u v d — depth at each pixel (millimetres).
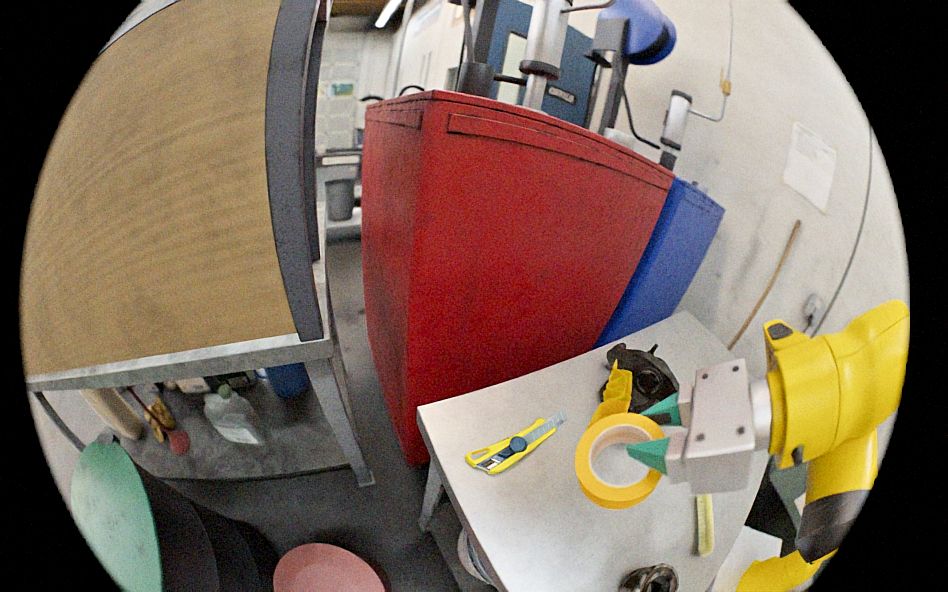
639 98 1136
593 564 203
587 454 200
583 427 367
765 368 779
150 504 166
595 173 441
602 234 558
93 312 137
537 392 412
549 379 436
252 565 392
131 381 230
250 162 210
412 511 900
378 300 821
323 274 533
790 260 616
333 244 2465
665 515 245
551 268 554
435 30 3268
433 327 516
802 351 80
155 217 170
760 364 809
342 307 1790
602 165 432
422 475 1037
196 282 247
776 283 709
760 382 112
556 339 757
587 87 1376
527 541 232
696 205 689
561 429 362
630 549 212
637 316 969
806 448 53
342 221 2405
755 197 728
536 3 359
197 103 132
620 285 740
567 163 405
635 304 885
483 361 662
